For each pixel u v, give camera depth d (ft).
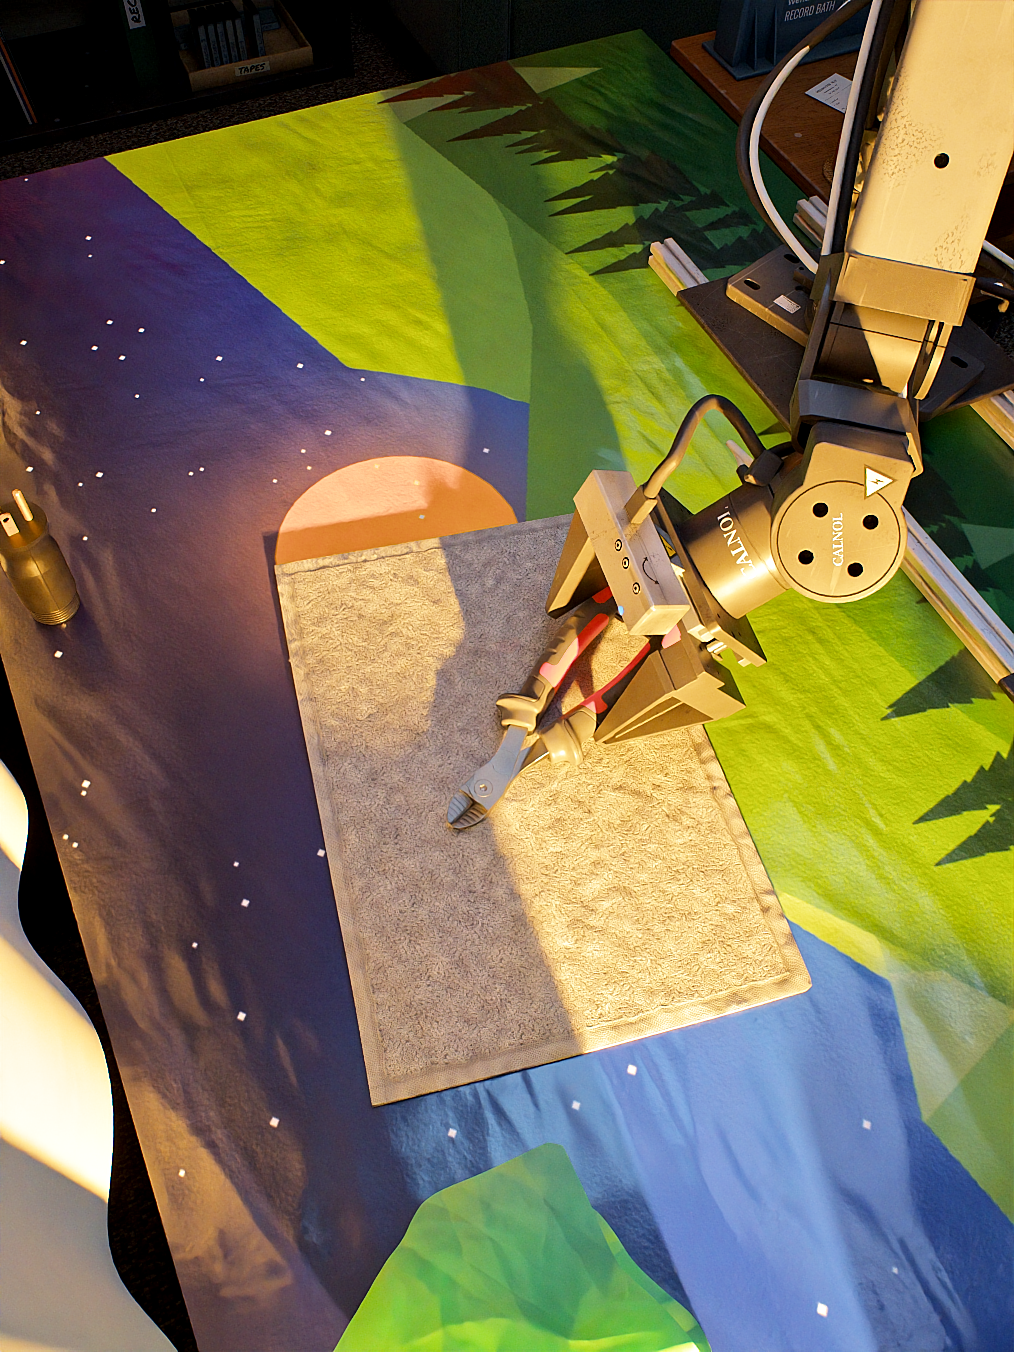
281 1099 1.908
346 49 8.107
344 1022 1.979
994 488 2.685
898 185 1.752
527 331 2.950
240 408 2.779
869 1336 1.737
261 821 2.183
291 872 2.128
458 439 2.737
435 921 2.067
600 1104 1.913
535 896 2.097
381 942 2.044
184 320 2.947
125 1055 1.942
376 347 2.906
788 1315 1.750
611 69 3.625
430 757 2.250
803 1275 1.780
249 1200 1.823
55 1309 1.258
